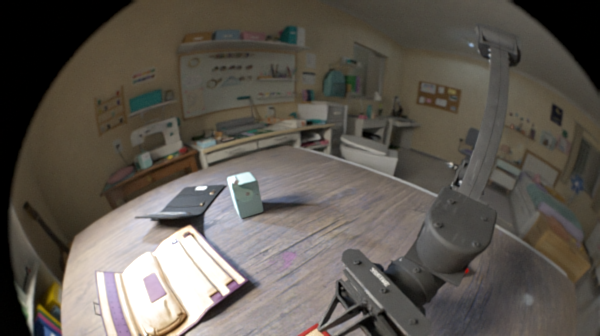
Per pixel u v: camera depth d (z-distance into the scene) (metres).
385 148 1.894
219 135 1.167
